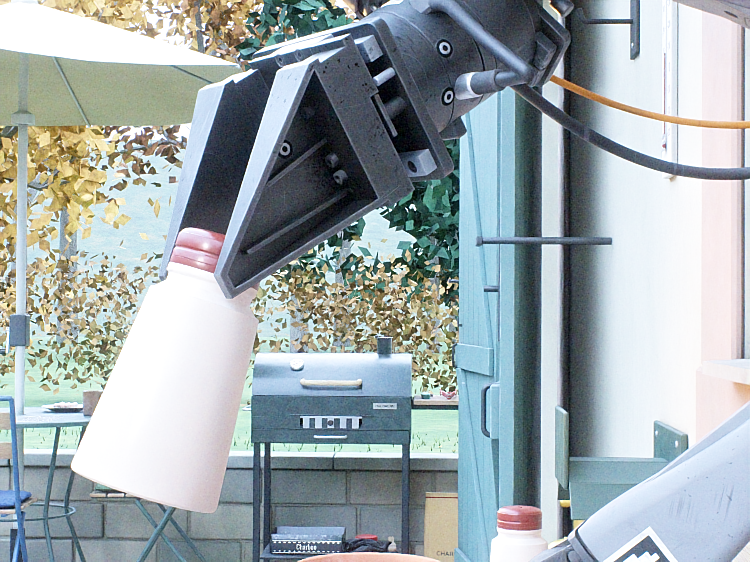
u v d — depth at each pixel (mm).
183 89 5800
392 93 583
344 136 565
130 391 551
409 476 5781
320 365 5500
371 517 5895
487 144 4730
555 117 731
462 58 617
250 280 557
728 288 1313
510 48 635
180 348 552
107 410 555
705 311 1422
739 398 1264
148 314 562
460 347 5144
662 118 721
